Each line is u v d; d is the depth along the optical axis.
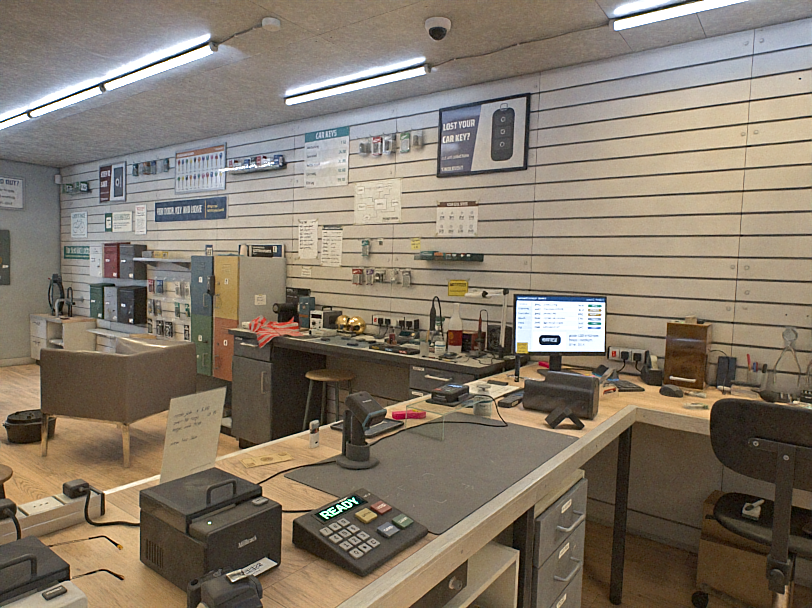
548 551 1.449
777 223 2.362
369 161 3.738
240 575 0.709
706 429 1.931
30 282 6.560
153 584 0.834
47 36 2.734
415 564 0.916
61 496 1.029
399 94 3.456
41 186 6.588
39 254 6.618
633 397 2.239
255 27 2.542
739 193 2.444
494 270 3.190
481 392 1.877
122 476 3.281
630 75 2.705
